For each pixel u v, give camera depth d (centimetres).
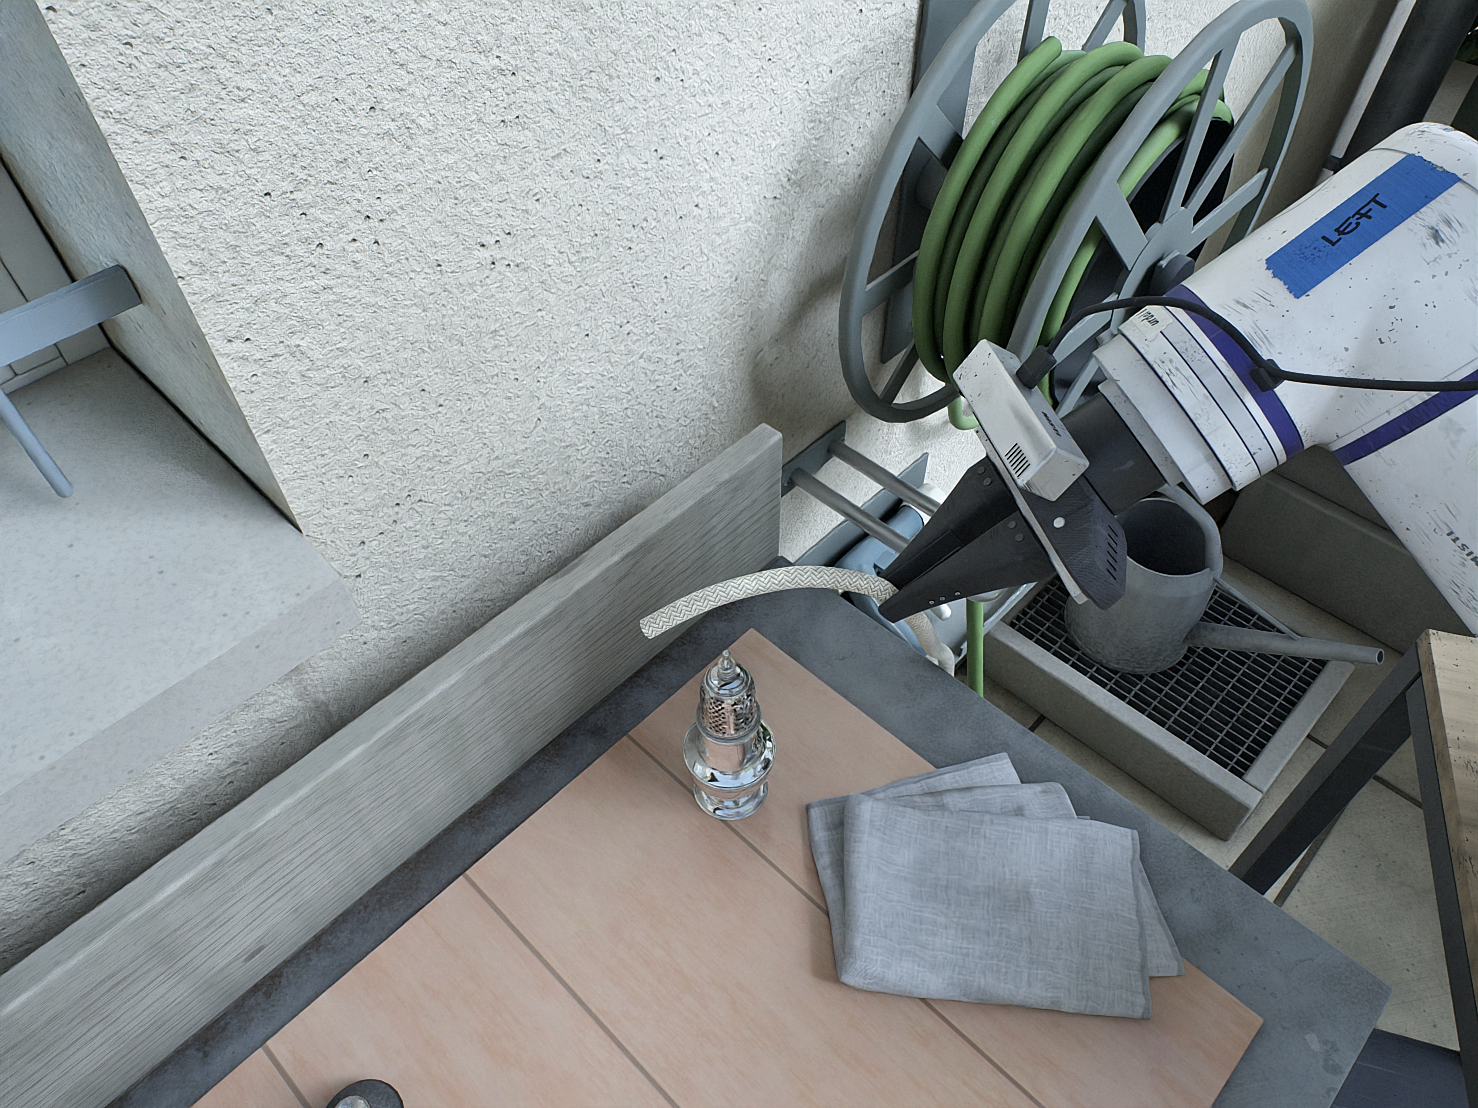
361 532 61.4
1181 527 162.1
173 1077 59.9
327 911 64.4
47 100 43.7
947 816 66.9
